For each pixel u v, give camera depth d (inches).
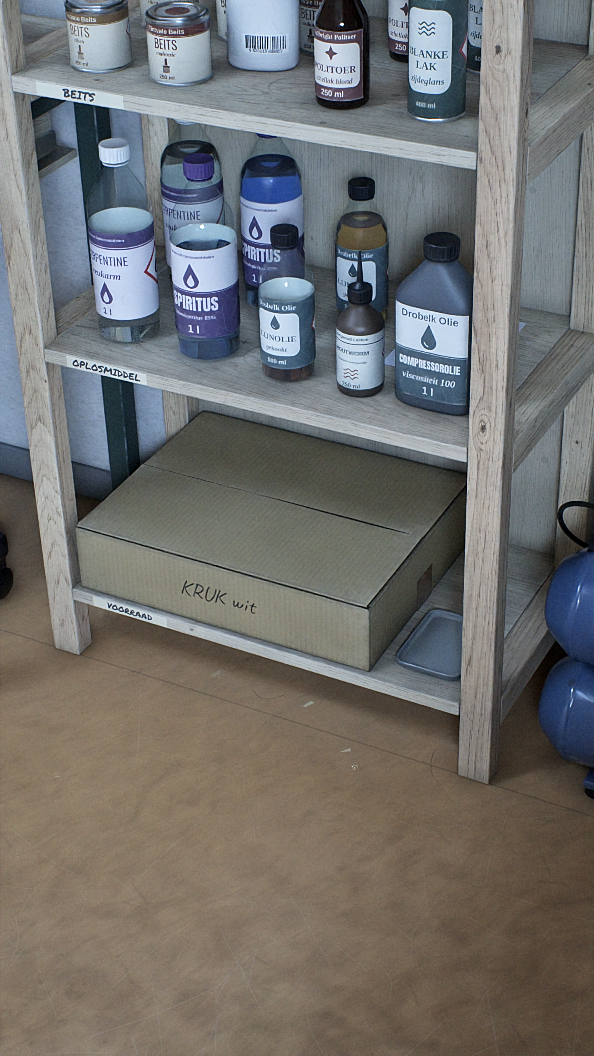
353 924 83.50
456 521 98.34
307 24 83.11
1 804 91.01
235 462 101.23
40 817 90.13
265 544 94.19
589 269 88.54
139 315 89.65
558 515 89.18
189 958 81.99
